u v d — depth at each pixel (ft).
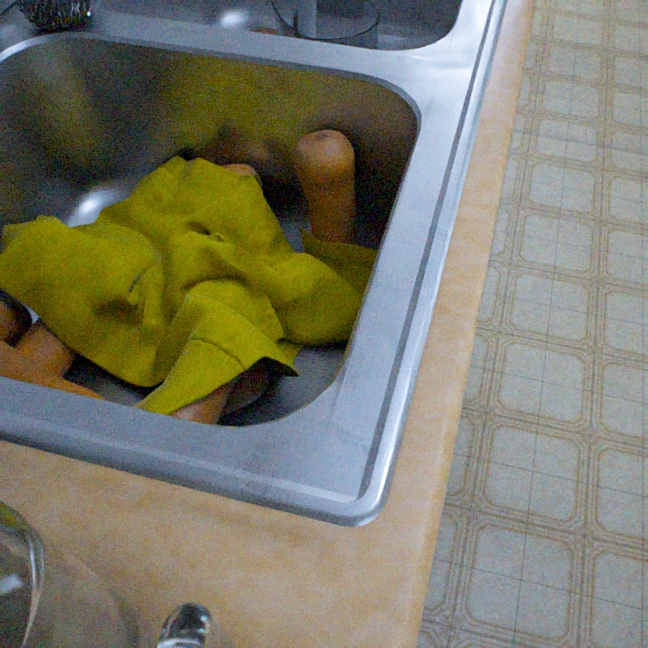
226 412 1.758
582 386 4.783
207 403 1.546
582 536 4.124
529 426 4.576
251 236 2.024
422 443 1.151
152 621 0.966
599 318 5.160
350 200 1.994
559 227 5.748
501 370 4.845
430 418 1.181
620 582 3.961
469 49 1.892
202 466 1.101
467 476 4.343
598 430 4.573
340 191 1.943
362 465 1.115
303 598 0.992
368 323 1.293
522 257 5.522
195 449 1.124
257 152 2.099
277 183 2.183
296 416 1.168
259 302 1.834
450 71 1.821
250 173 2.087
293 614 0.978
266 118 1.988
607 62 7.347
